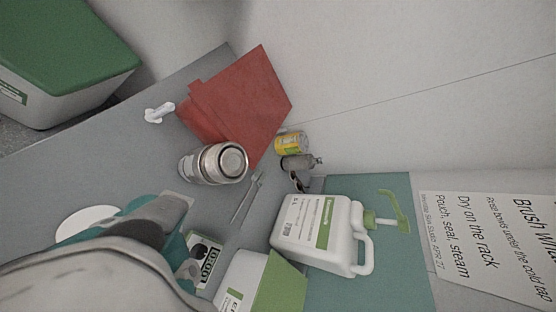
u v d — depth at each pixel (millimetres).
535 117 428
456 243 461
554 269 392
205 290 381
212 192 414
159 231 63
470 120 465
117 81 673
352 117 559
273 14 438
